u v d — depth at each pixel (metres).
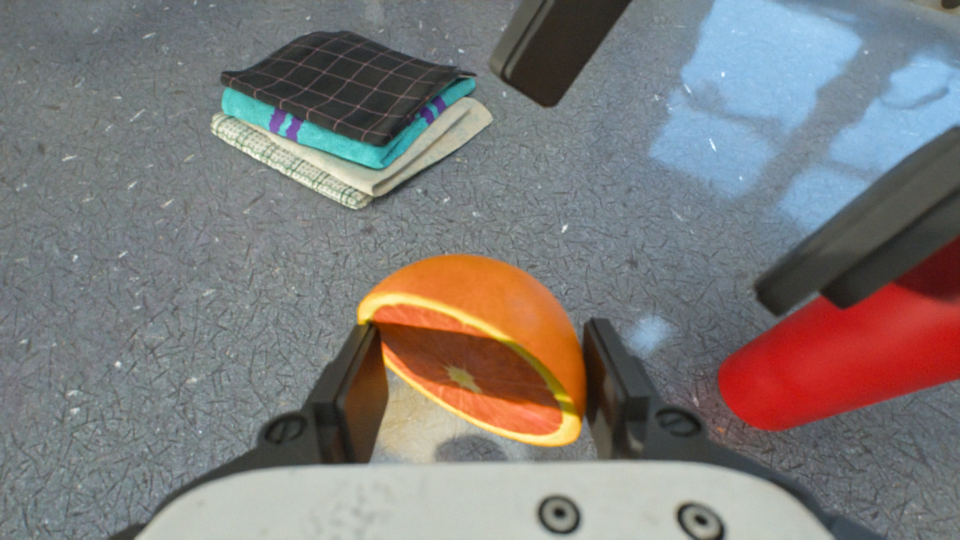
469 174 0.368
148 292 0.306
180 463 0.249
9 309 0.297
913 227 0.072
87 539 0.230
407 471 0.064
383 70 0.385
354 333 0.126
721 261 0.326
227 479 0.065
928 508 0.243
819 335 0.194
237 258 0.321
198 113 0.402
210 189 0.355
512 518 0.056
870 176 0.373
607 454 0.109
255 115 0.363
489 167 0.372
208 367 0.279
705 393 0.274
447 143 0.377
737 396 0.257
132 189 0.354
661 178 0.368
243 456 0.094
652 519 0.056
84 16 0.481
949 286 0.142
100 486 0.243
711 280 0.317
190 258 0.321
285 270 0.317
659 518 0.056
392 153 0.350
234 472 0.090
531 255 0.326
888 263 0.074
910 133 0.402
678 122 0.405
